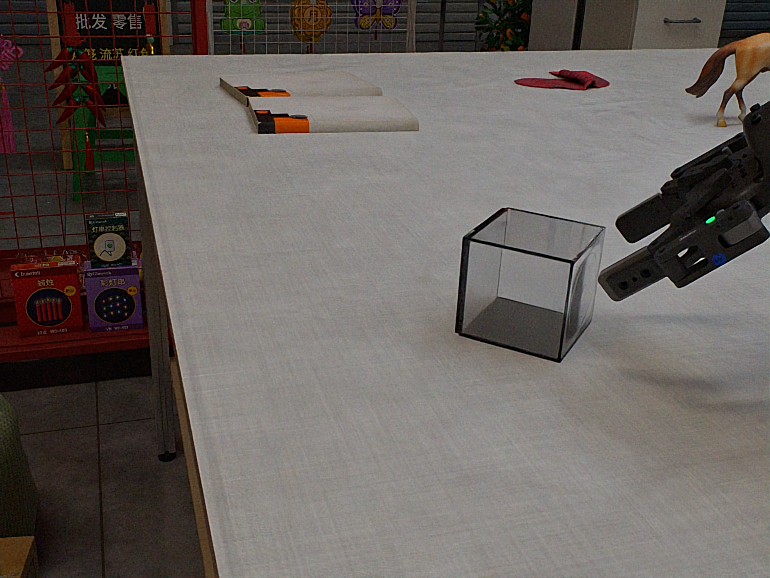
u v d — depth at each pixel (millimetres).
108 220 2025
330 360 605
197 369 587
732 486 494
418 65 1603
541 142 1149
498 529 453
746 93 1484
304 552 432
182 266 741
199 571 1591
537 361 616
